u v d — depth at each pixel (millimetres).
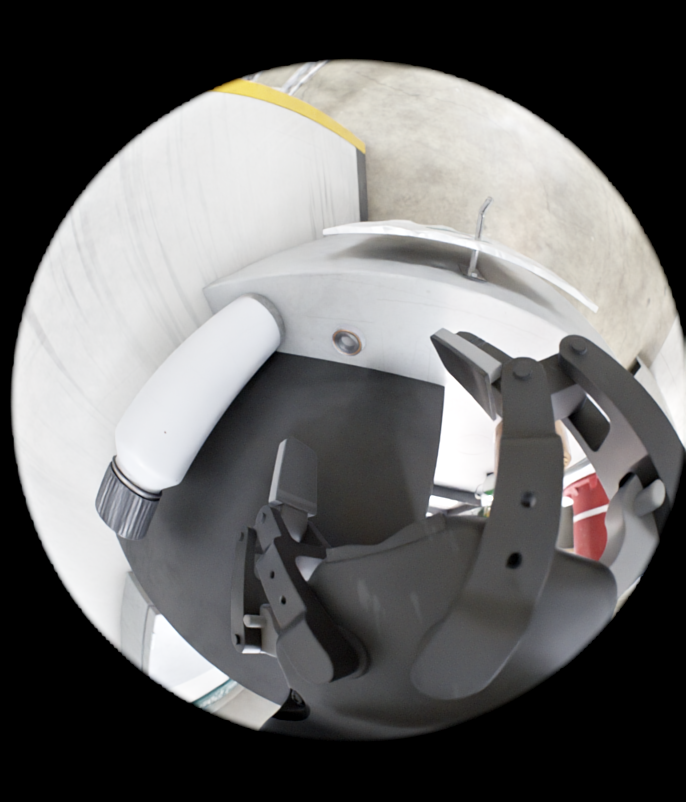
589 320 358
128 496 57
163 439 83
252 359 148
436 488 362
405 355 158
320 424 151
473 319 109
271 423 154
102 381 79
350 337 156
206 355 112
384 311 134
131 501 58
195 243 130
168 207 67
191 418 102
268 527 57
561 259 294
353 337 154
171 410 89
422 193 398
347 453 134
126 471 62
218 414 129
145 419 75
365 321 147
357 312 143
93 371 66
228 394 133
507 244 405
